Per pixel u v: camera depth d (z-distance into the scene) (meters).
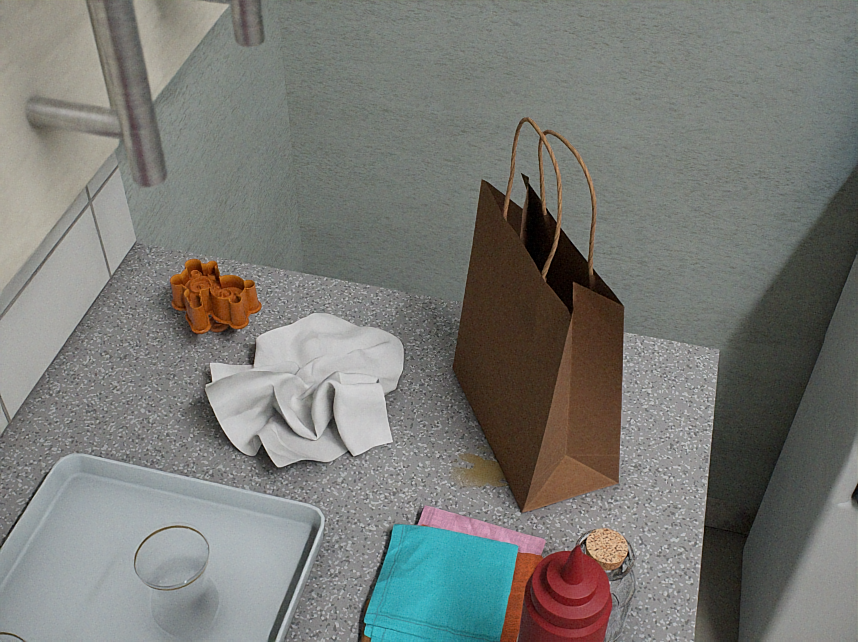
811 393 1.549
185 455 0.937
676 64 1.348
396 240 1.677
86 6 0.373
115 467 0.902
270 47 1.439
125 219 1.105
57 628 0.814
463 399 0.986
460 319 0.967
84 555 0.860
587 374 0.830
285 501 0.873
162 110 1.159
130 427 0.959
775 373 1.667
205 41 1.234
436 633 0.802
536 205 0.875
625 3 1.309
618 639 0.815
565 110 1.436
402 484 0.917
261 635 0.811
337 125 1.550
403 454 0.940
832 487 1.314
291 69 1.503
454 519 0.875
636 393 0.993
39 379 0.996
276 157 1.543
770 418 1.738
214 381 0.947
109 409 0.974
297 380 0.957
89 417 0.967
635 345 1.037
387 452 0.941
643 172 1.472
